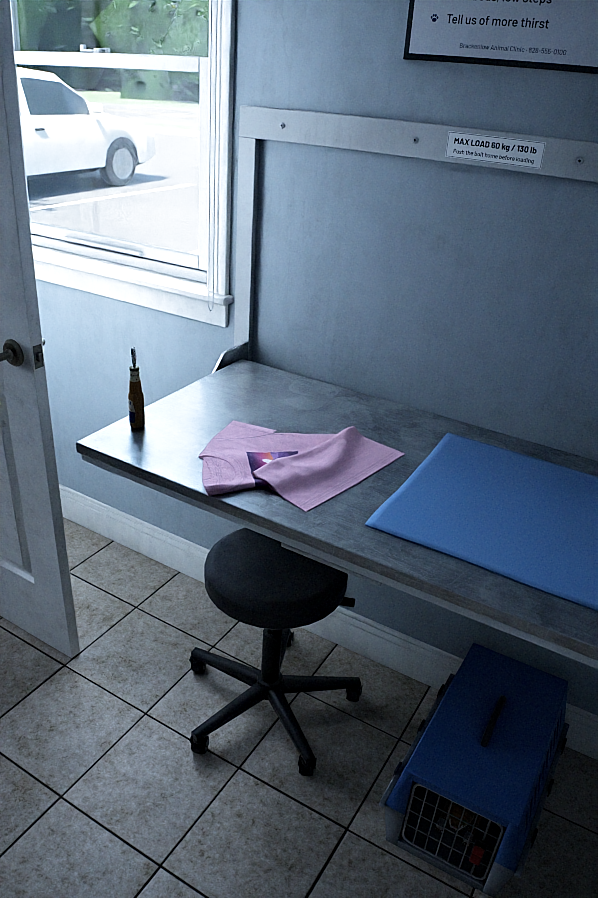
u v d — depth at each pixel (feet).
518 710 5.320
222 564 5.438
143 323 6.816
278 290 5.872
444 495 4.247
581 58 4.062
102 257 6.946
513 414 5.231
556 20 4.047
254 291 6.000
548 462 4.703
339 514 4.019
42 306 7.487
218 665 6.383
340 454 4.553
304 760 5.589
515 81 4.337
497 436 5.031
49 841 5.076
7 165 4.541
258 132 5.323
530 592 3.497
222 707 6.315
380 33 4.638
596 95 4.137
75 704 6.226
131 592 7.614
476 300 5.037
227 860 5.053
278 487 4.172
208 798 5.496
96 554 8.157
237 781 5.651
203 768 5.737
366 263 5.366
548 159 4.363
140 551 8.199
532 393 5.091
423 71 4.597
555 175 4.380
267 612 5.068
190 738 5.770
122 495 8.038
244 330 6.132
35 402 5.374
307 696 6.491
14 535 6.331
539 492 4.347
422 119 4.727
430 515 4.044
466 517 4.047
